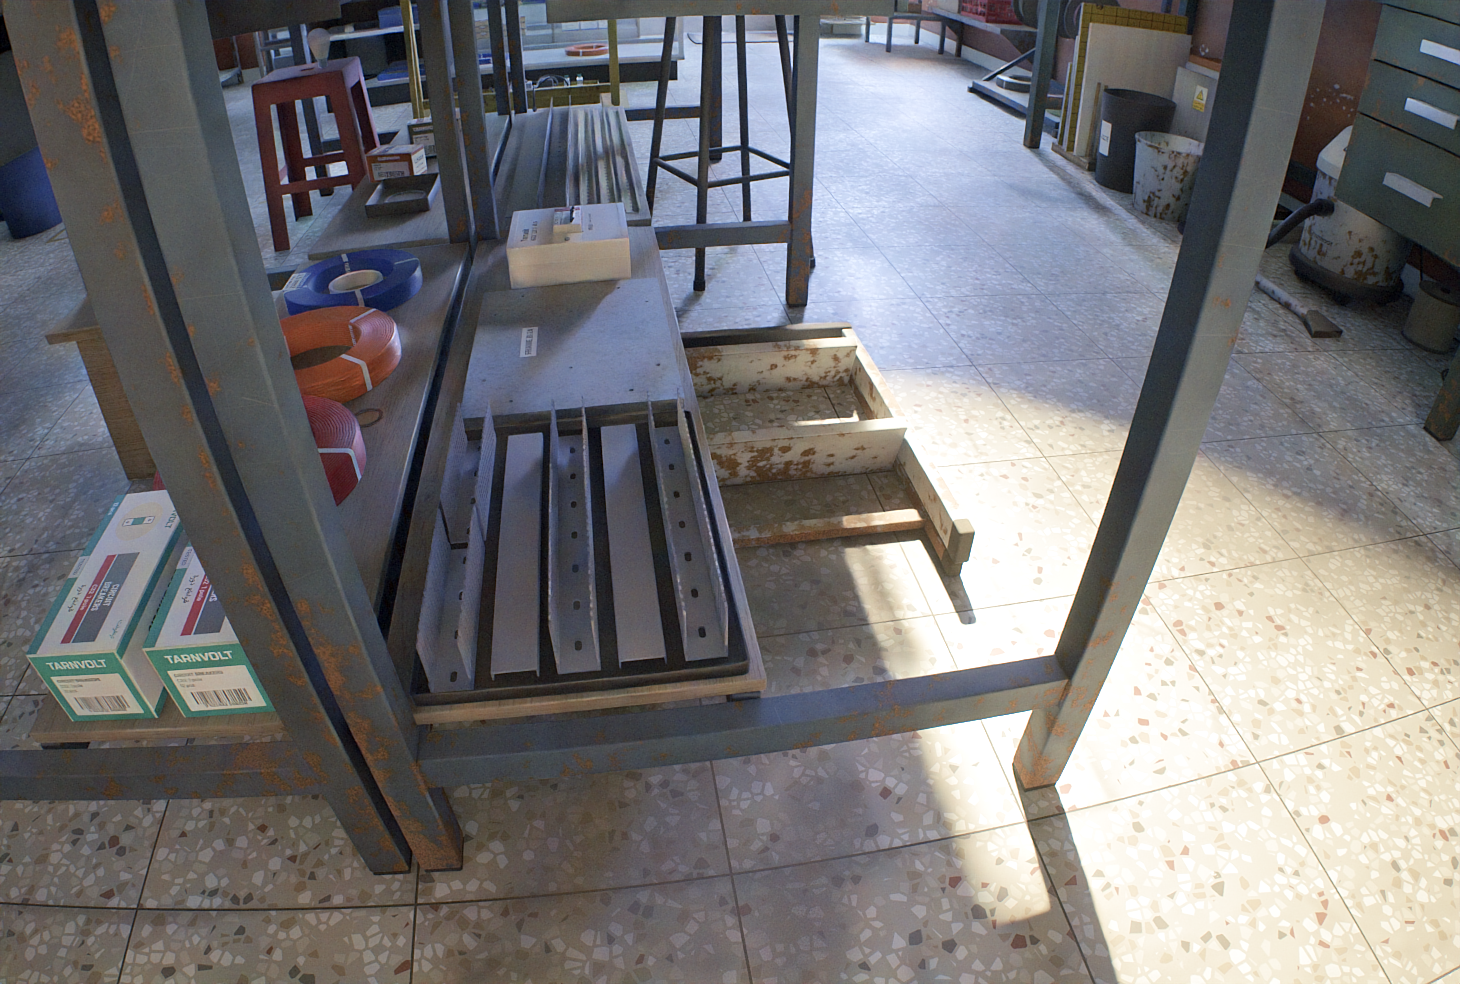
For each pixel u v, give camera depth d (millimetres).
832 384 1457
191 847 754
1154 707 903
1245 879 722
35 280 2091
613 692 695
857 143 2819
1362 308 1851
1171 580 1072
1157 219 2287
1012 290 1817
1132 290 1846
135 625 636
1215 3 2501
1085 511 1192
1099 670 711
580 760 677
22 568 1086
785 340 1461
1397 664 929
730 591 772
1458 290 1782
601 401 1032
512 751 663
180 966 652
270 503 479
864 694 710
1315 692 904
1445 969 609
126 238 368
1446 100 1195
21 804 769
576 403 1029
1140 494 590
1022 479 1254
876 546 1135
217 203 370
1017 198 2367
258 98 1868
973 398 1441
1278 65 399
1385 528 1151
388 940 696
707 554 796
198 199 366
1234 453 1314
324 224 2250
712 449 1157
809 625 1021
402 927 707
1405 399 1482
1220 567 1090
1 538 1142
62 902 684
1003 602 1047
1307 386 1508
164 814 782
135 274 380
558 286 1313
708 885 753
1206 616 1016
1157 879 733
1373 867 711
